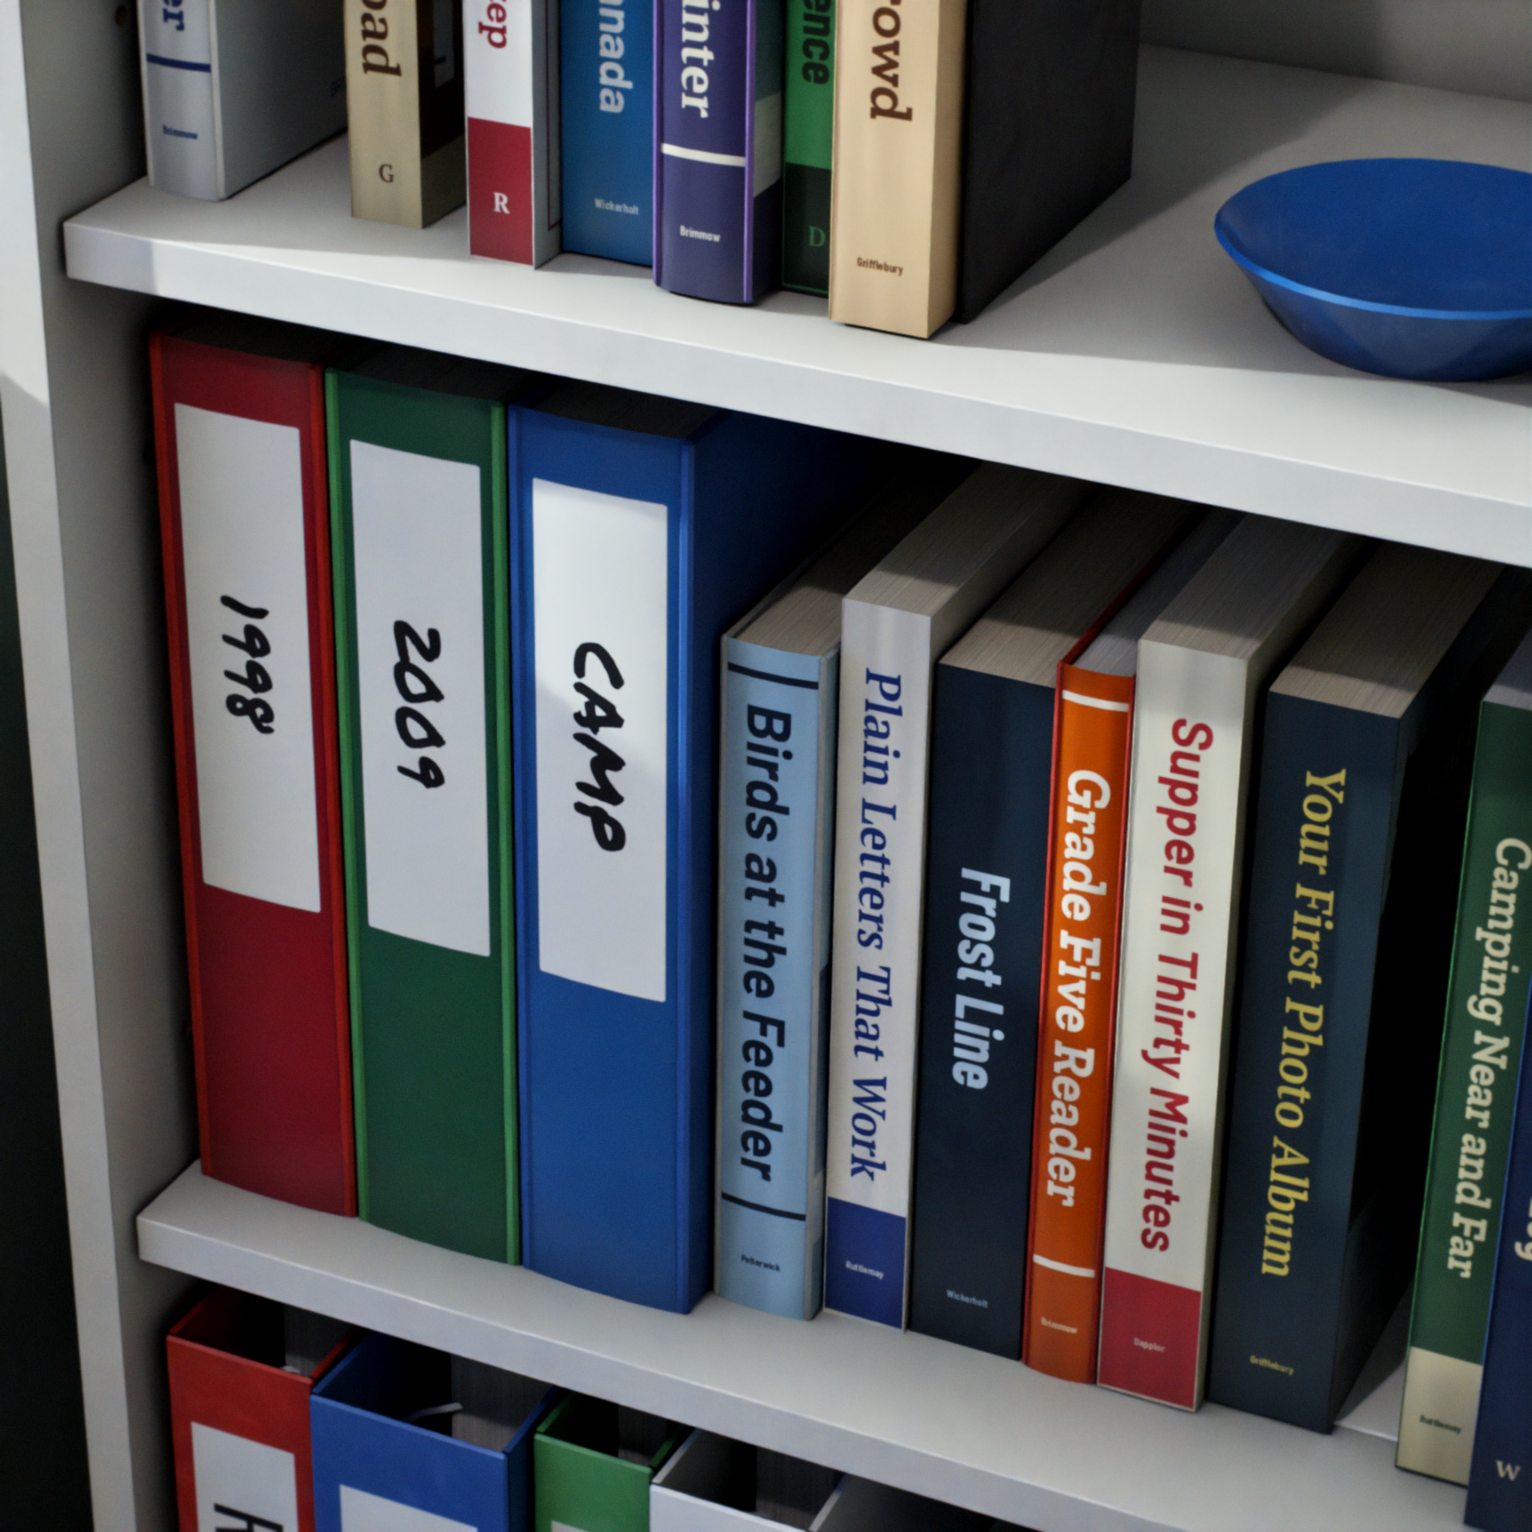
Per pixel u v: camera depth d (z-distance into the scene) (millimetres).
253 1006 1185
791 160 1002
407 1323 1177
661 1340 1156
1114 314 1009
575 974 1127
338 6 1103
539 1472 1194
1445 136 1132
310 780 1138
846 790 1085
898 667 1061
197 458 1104
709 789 1095
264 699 1132
